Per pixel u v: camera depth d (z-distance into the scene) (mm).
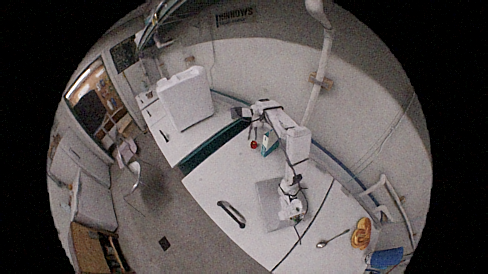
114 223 971
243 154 518
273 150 519
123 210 1173
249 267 909
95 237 482
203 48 547
